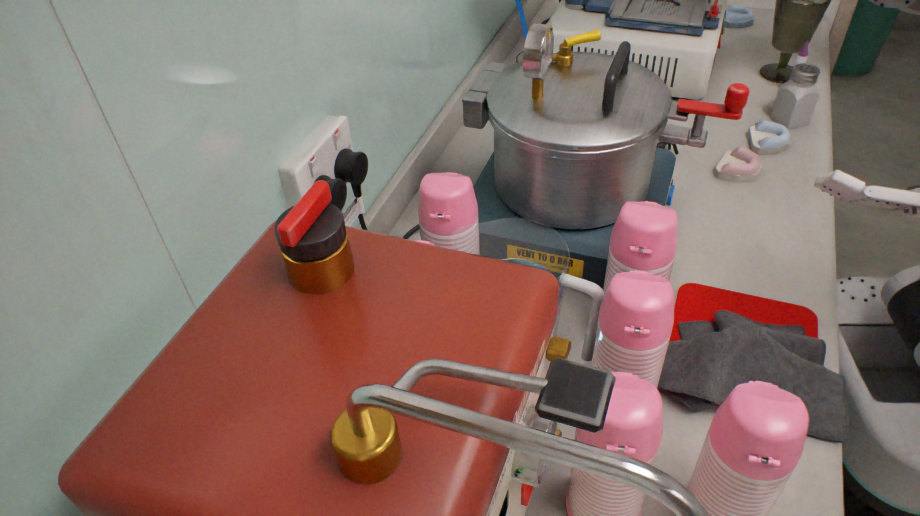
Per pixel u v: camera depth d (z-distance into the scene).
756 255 0.907
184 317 0.614
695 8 1.181
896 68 2.961
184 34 0.541
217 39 0.578
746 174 1.013
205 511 0.394
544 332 0.502
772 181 1.021
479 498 0.403
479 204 0.899
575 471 0.597
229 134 0.620
